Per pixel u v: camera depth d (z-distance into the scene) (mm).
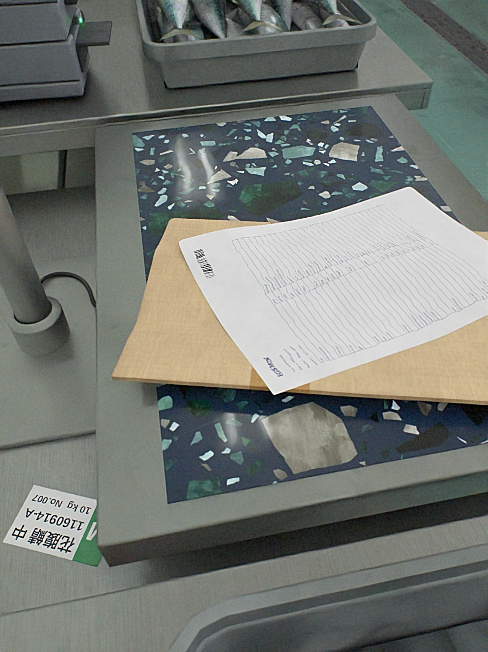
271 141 730
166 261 545
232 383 433
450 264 530
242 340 477
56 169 1929
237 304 510
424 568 281
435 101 2636
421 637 313
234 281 527
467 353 462
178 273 536
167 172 684
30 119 794
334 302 508
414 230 585
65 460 530
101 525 378
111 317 515
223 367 448
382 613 299
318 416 434
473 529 369
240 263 539
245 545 470
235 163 695
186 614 338
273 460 408
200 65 820
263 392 451
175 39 943
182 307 511
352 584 277
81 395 573
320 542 471
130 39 998
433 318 493
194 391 453
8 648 327
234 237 562
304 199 637
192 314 505
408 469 402
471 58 2987
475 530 369
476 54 3011
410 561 284
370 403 441
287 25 965
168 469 405
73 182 1857
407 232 582
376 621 302
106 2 1144
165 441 421
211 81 848
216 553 466
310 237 573
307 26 948
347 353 462
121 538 372
